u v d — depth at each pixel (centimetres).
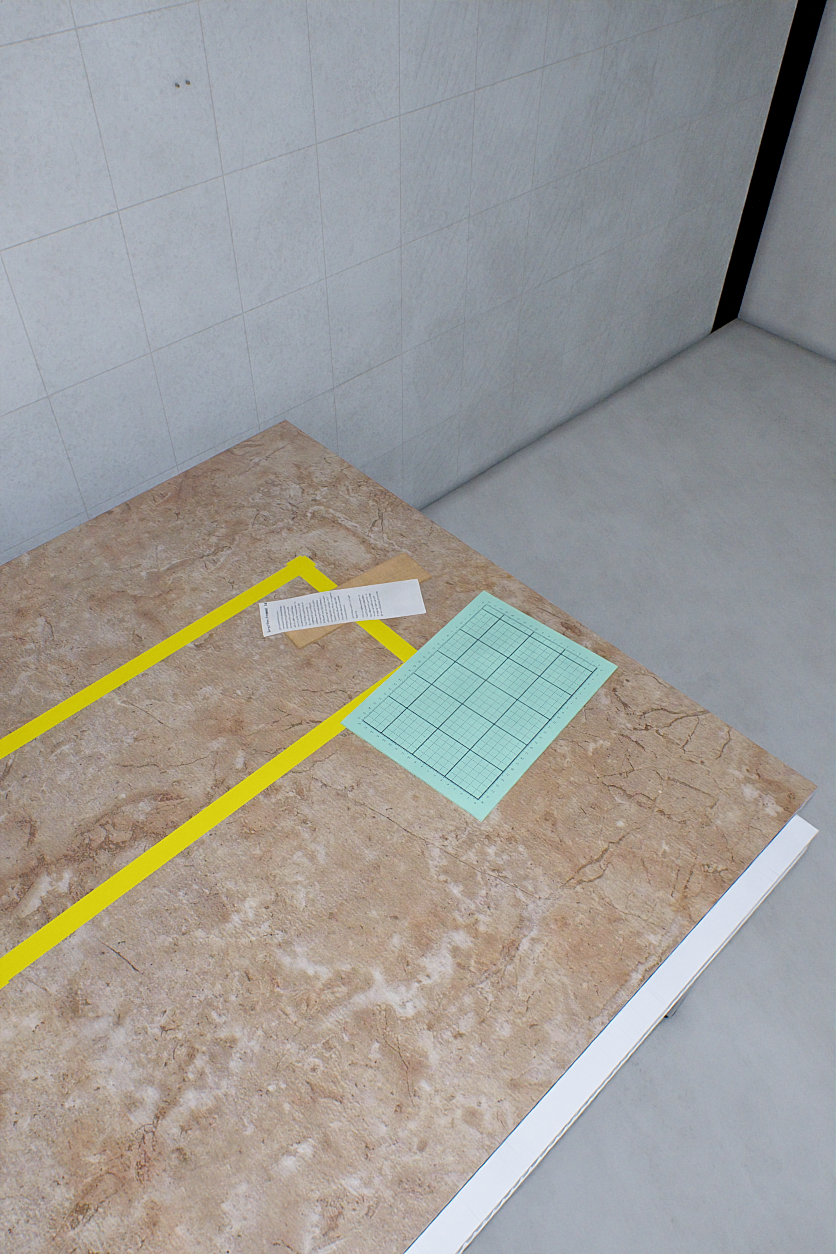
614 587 232.6
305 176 167.8
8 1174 83.6
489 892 102.0
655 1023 96.3
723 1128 150.4
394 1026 92.4
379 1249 79.9
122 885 102.3
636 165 233.5
